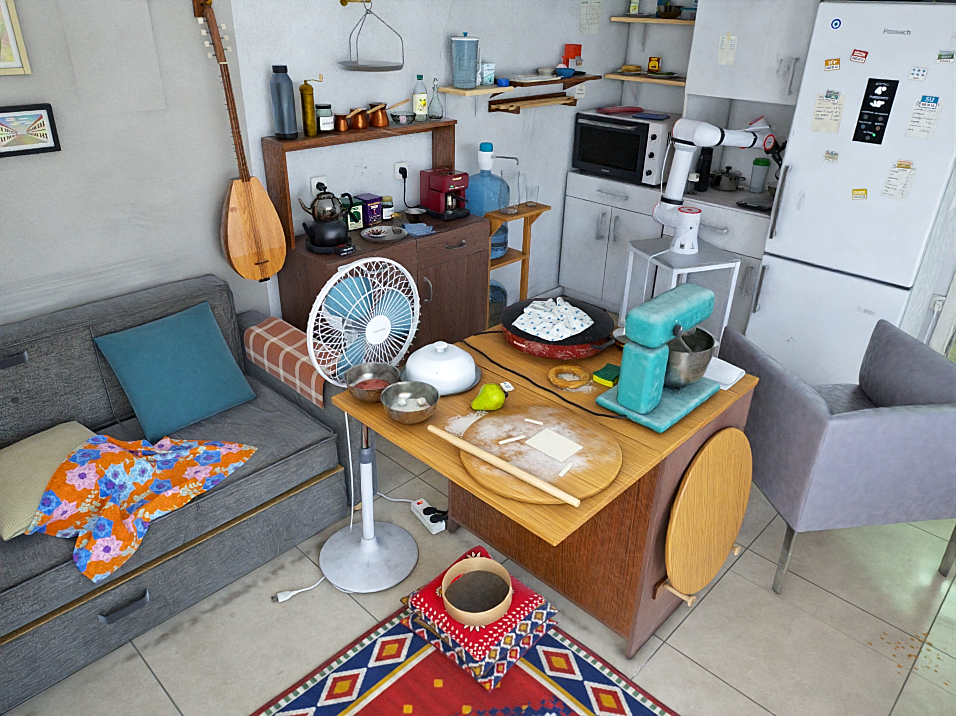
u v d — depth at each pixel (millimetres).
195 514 2117
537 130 4027
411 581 2409
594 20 4063
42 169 2288
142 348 2378
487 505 2407
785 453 2265
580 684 2054
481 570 2230
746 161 4069
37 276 2385
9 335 2209
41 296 2416
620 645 2190
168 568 2115
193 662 2099
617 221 4208
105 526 1959
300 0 2732
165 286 2604
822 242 3263
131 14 2323
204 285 2637
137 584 2054
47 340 2264
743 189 4002
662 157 3959
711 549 2109
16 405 2253
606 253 4342
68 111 2286
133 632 2102
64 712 1944
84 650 1999
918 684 2088
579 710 1979
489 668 1976
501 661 2051
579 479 1627
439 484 2893
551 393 2011
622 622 2109
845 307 3284
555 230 4490
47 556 1885
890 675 2114
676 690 2051
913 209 2959
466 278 3393
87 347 2360
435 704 1985
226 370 2535
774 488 2344
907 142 2897
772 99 3333
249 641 2171
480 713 1963
